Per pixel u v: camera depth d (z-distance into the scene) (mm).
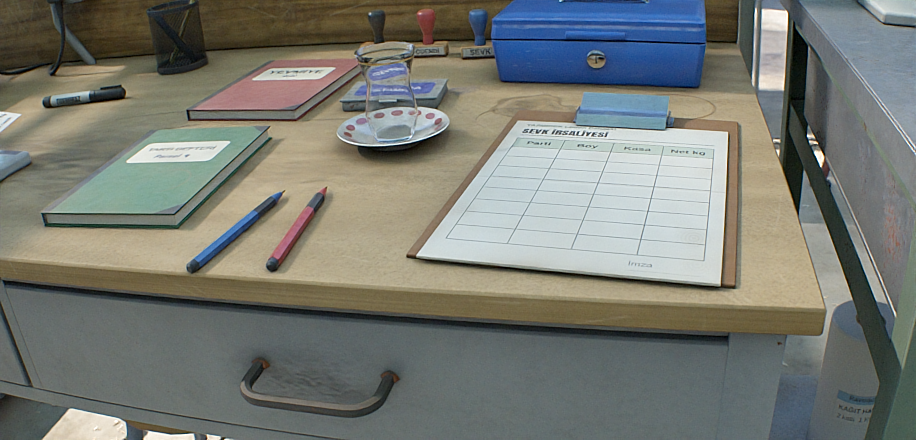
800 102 1055
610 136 739
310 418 638
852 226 2111
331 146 788
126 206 660
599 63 885
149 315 631
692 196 611
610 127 761
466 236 579
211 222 650
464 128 804
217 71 1118
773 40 4014
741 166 671
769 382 521
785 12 4647
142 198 673
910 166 441
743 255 534
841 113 765
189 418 683
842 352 985
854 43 653
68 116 997
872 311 595
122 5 1245
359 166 734
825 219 797
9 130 976
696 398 541
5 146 912
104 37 1281
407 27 1154
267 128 814
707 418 547
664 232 561
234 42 1230
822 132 862
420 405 603
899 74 565
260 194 694
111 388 688
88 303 644
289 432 659
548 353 553
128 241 630
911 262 487
